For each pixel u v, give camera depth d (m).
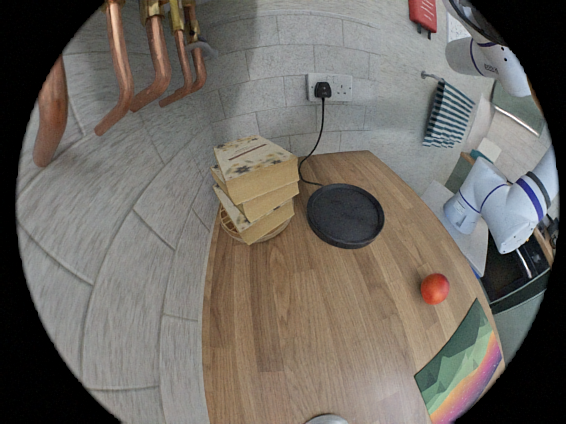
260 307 0.200
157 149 0.165
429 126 0.436
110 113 0.054
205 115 0.345
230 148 0.260
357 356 0.127
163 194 0.178
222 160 0.219
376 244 0.256
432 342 0.099
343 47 0.266
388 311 0.165
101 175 0.071
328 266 0.241
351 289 0.205
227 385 0.103
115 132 0.083
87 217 0.053
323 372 0.119
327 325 0.171
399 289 0.185
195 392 0.076
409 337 0.123
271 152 0.224
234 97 0.351
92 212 0.060
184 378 0.081
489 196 0.185
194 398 0.066
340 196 0.340
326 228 0.281
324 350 0.143
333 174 0.435
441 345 0.086
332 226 0.282
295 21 0.206
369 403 0.064
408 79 0.326
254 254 0.272
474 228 0.294
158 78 0.087
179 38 0.090
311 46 0.267
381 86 0.362
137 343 0.059
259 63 0.291
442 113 0.346
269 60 0.289
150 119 0.141
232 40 0.226
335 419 0.054
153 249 0.139
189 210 0.247
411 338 0.120
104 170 0.075
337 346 0.145
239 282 0.233
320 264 0.246
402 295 0.176
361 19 0.185
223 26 0.187
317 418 0.060
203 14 0.143
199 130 0.311
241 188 0.185
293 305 0.200
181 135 0.232
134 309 0.079
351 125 0.465
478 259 0.234
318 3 0.162
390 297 0.180
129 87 0.051
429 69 0.271
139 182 0.129
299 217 0.328
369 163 0.470
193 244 0.239
